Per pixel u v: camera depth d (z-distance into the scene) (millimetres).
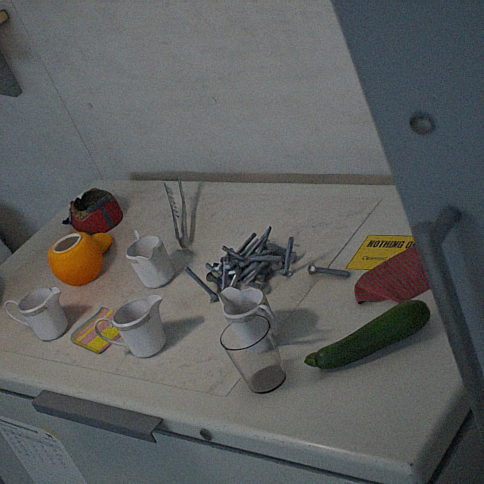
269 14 1908
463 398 1352
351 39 853
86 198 2239
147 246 1889
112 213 2140
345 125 1980
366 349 1457
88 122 2457
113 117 2387
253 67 2022
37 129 2602
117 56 2237
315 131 2038
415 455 1278
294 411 1437
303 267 1743
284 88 2010
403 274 1599
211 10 1987
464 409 1356
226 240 1923
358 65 867
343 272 1670
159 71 2190
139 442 1680
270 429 1423
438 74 824
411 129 878
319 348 1538
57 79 2417
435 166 890
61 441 1873
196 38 2061
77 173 2626
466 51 795
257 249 1852
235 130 2172
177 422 1539
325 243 1782
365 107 1921
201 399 1541
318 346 1543
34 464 2040
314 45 1894
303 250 1790
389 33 826
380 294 1577
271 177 2203
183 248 1958
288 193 1991
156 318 1668
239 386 1533
